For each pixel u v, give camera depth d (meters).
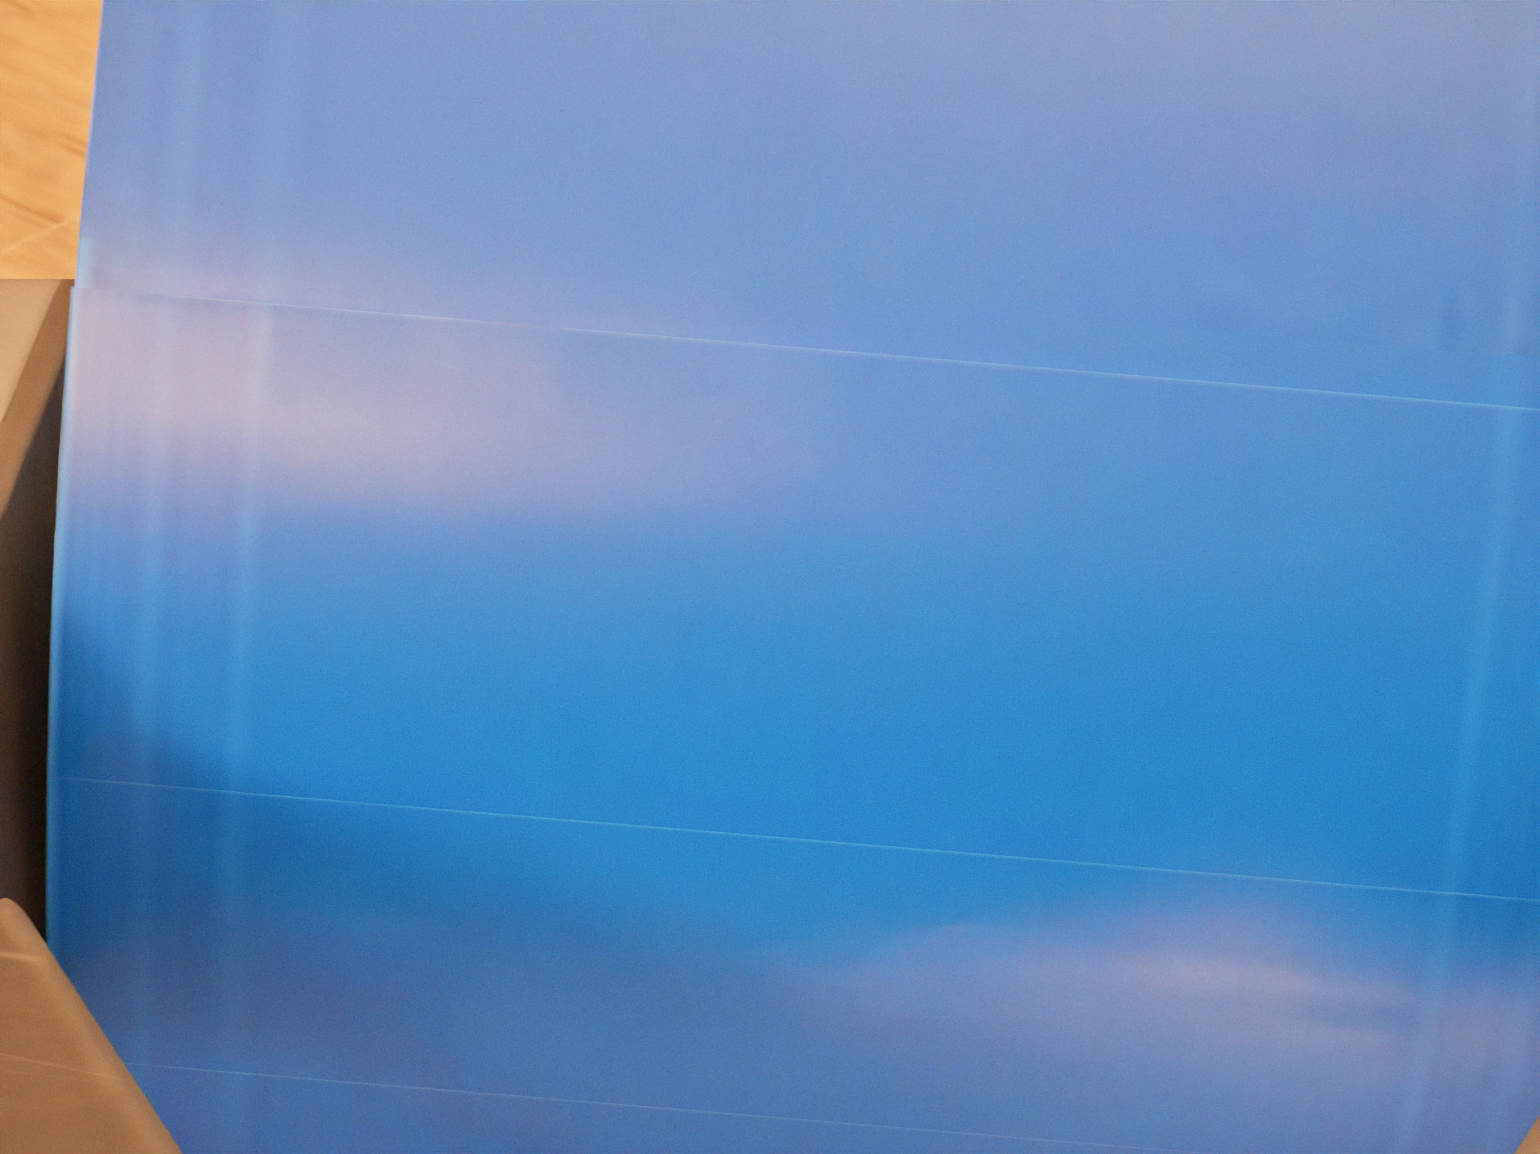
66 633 0.150
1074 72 0.149
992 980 0.154
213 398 0.148
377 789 0.151
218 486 0.149
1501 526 0.148
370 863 0.152
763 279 0.149
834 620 0.149
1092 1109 0.156
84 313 0.148
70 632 0.150
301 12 0.149
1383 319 0.149
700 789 0.151
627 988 0.154
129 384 0.148
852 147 0.149
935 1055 0.155
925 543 0.149
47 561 0.158
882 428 0.148
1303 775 0.150
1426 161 0.149
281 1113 0.158
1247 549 0.148
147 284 0.149
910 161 0.149
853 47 0.150
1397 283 0.149
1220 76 0.150
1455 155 0.149
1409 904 0.152
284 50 0.149
